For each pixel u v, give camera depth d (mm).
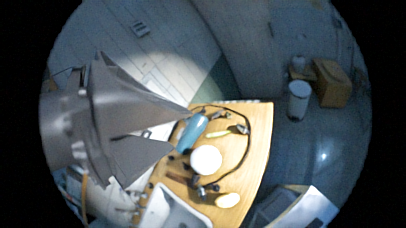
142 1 286
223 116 478
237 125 390
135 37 356
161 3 396
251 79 1198
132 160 74
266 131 327
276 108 1195
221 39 908
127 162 69
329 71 488
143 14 339
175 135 568
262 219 488
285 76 1165
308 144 698
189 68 686
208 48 851
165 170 434
